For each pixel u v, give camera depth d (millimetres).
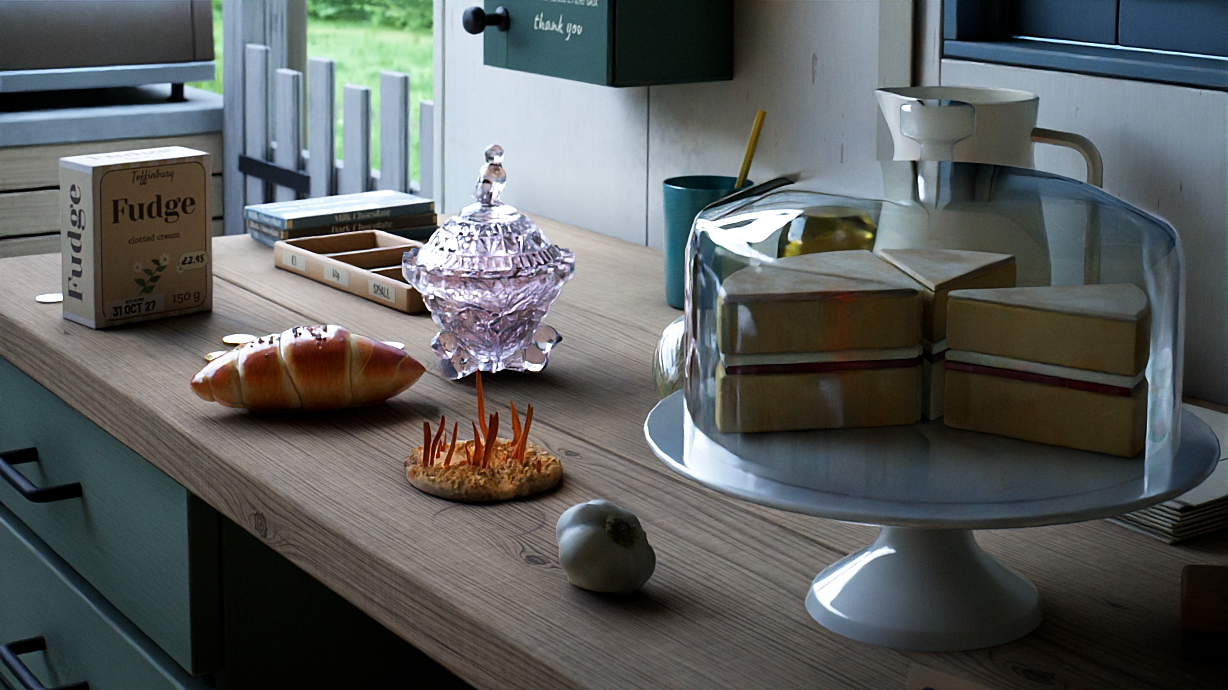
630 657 819
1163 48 1328
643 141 1751
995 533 983
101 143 3079
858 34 1512
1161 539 970
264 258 1656
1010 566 895
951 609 841
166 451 1166
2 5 3037
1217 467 1025
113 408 1240
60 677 1418
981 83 1405
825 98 1546
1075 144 1248
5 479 1381
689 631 850
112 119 3084
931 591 848
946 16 1434
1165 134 1269
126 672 1297
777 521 1002
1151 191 1280
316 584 1245
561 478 1066
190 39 3222
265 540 1050
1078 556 950
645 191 1751
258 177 3085
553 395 1237
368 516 995
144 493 1252
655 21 1589
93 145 3071
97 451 1324
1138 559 945
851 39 1519
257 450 1105
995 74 1394
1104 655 825
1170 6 1322
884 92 1289
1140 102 1286
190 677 1233
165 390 1227
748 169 1516
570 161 1850
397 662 1284
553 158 1874
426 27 18867
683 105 1700
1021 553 954
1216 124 1235
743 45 1629
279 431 1144
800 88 1571
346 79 13846
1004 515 754
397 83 2699
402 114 2699
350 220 1710
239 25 3131
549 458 1067
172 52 3202
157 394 1217
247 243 1721
